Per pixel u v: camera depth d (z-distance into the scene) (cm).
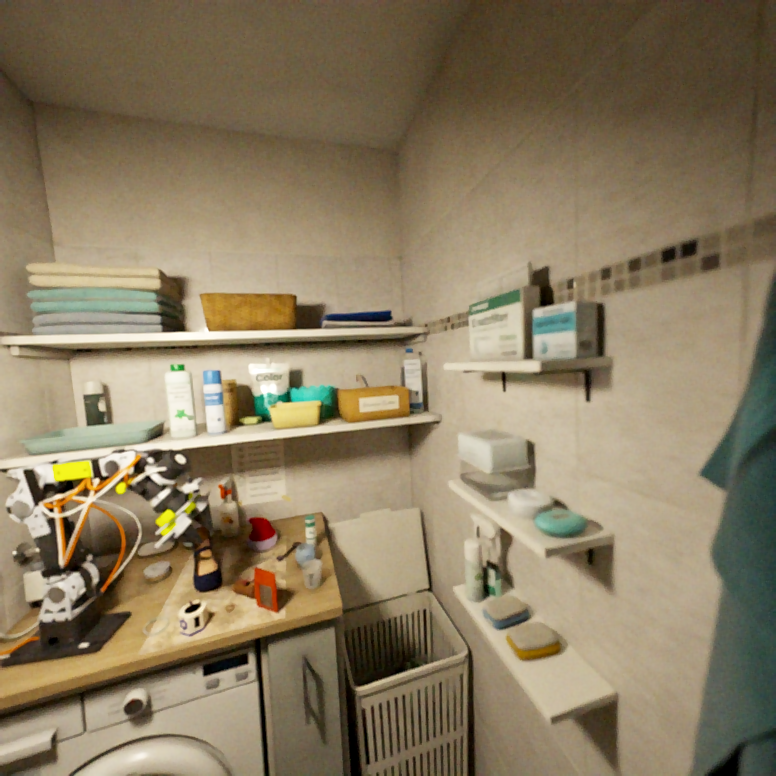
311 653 96.8
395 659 145.5
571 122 65.3
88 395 121.7
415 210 142.6
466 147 102.2
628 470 59.0
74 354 129.2
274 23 98.3
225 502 138.4
